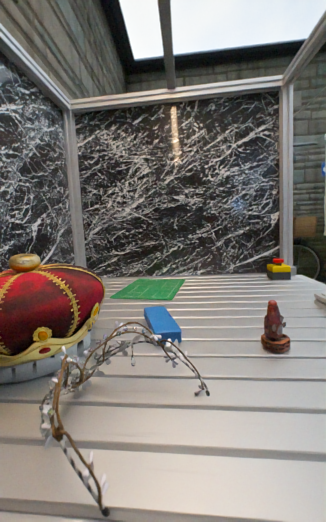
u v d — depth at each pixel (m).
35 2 1.262
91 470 0.193
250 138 1.048
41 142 0.915
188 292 0.845
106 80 2.594
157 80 3.603
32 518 0.193
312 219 2.953
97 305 0.440
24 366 0.372
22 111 0.811
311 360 0.391
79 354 0.435
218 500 0.199
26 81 0.839
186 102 1.062
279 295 0.752
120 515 0.197
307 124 3.475
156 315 0.551
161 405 0.313
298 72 0.900
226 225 1.096
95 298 0.431
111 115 1.104
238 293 0.792
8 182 0.732
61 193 1.051
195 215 1.106
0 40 0.682
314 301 0.653
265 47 3.332
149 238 1.141
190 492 0.206
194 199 1.100
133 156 1.111
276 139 1.037
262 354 0.416
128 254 1.160
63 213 1.061
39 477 0.225
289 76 0.921
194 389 0.336
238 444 0.248
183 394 0.327
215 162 1.074
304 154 3.520
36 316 0.343
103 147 1.122
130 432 0.270
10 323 0.329
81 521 0.189
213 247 1.112
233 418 0.282
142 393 0.333
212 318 0.590
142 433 0.268
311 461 0.236
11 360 0.356
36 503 0.205
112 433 0.270
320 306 0.625
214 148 1.068
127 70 3.565
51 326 0.362
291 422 0.272
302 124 3.475
